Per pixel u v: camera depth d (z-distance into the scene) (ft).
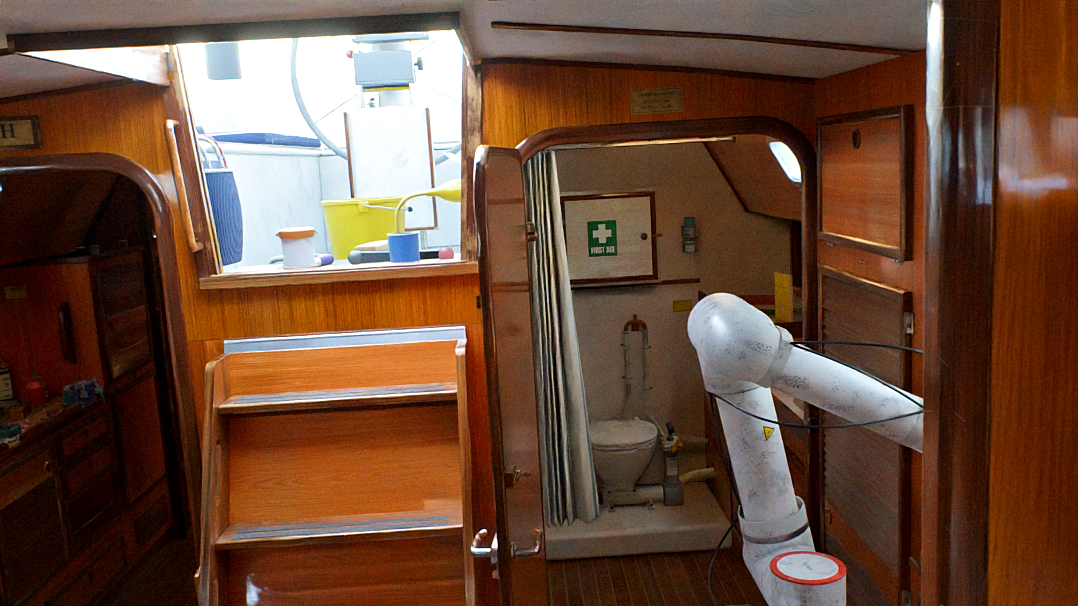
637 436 13.144
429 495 7.409
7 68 6.150
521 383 6.712
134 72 6.649
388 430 7.503
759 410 4.963
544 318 11.066
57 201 12.230
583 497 11.602
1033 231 2.153
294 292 7.687
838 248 7.250
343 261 9.016
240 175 9.212
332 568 7.288
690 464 14.740
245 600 7.231
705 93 7.559
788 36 5.574
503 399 5.663
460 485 7.428
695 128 7.574
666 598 11.737
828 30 5.248
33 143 7.365
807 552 4.937
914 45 5.527
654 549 13.003
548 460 11.560
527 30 5.888
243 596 7.237
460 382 7.205
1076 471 2.250
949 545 2.270
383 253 8.498
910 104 5.729
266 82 13.544
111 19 4.769
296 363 7.595
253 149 9.592
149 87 7.387
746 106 7.587
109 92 7.381
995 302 2.177
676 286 14.281
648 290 14.274
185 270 7.625
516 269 6.713
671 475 13.724
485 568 8.130
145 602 12.444
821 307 7.581
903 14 4.605
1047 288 2.176
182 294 7.655
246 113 13.523
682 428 14.642
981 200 2.137
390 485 7.419
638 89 7.528
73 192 12.555
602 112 7.551
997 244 2.155
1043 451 2.239
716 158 13.937
